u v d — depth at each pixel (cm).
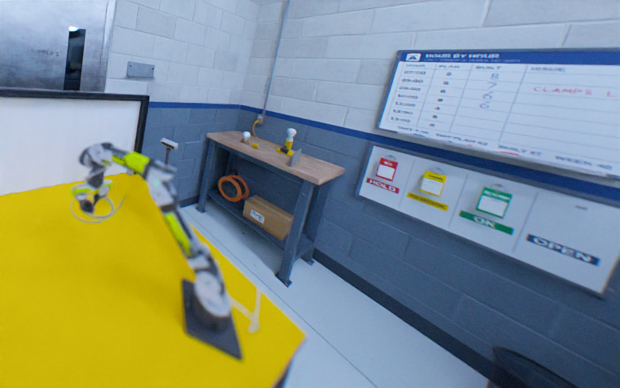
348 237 151.2
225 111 218.7
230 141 185.9
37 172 102.2
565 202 92.3
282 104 193.2
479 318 108.4
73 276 63.2
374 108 143.9
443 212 117.8
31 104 95.0
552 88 95.8
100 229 82.5
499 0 108.6
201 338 51.1
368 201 143.9
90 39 135.0
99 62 140.9
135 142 128.6
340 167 154.2
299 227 138.5
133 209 96.7
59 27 124.4
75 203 95.9
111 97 111.5
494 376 94.2
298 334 55.4
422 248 124.3
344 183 154.6
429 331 120.7
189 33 174.3
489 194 105.4
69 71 131.5
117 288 61.3
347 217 152.2
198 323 53.9
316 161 160.9
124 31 144.3
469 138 112.4
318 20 173.6
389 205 134.6
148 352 48.2
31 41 118.3
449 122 117.8
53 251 70.6
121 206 97.7
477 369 108.0
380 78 142.4
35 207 90.2
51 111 100.4
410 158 128.6
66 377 42.8
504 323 102.9
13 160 95.5
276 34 201.1
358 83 151.6
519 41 103.7
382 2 143.6
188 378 44.8
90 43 135.5
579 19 92.9
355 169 150.1
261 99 209.7
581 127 90.5
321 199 159.0
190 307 57.4
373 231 141.1
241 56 216.2
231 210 188.4
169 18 161.3
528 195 98.9
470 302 110.7
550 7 98.1
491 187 106.6
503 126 104.9
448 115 118.2
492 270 106.2
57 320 52.0
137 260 71.1
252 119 216.3
